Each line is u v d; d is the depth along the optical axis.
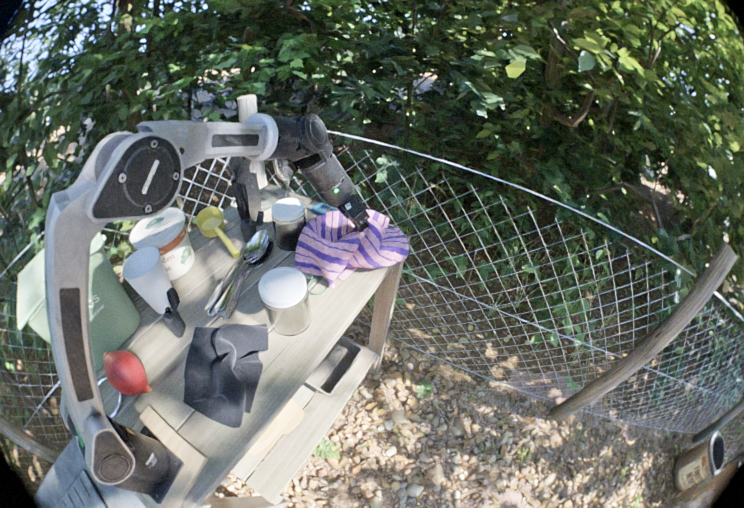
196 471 0.196
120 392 0.241
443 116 1.662
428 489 0.730
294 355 0.377
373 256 0.490
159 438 0.211
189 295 0.433
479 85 0.734
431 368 1.161
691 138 0.408
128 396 0.248
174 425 0.245
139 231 0.401
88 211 0.094
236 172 0.522
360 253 0.499
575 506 0.509
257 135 0.253
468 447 0.868
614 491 0.486
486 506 0.631
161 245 0.395
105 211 0.106
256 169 0.967
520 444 0.854
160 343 0.341
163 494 0.146
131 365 0.248
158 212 0.150
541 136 1.419
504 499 0.643
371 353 0.980
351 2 0.796
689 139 0.422
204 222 0.581
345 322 0.436
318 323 0.428
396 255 0.512
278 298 0.348
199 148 0.184
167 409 0.260
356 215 0.407
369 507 0.665
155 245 0.383
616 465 0.609
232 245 0.526
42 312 0.142
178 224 0.427
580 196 1.186
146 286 0.331
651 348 0.496
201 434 0.248
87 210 0.095
